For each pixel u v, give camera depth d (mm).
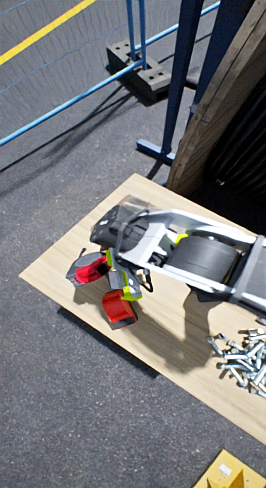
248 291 117
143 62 1349
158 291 463
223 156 641
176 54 611
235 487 869
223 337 382
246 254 127
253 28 280
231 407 401
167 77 1352
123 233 153
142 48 1267
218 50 494
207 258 129
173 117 897
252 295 115
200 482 899
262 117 463
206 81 582
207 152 611
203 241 135
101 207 523
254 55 308
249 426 391
